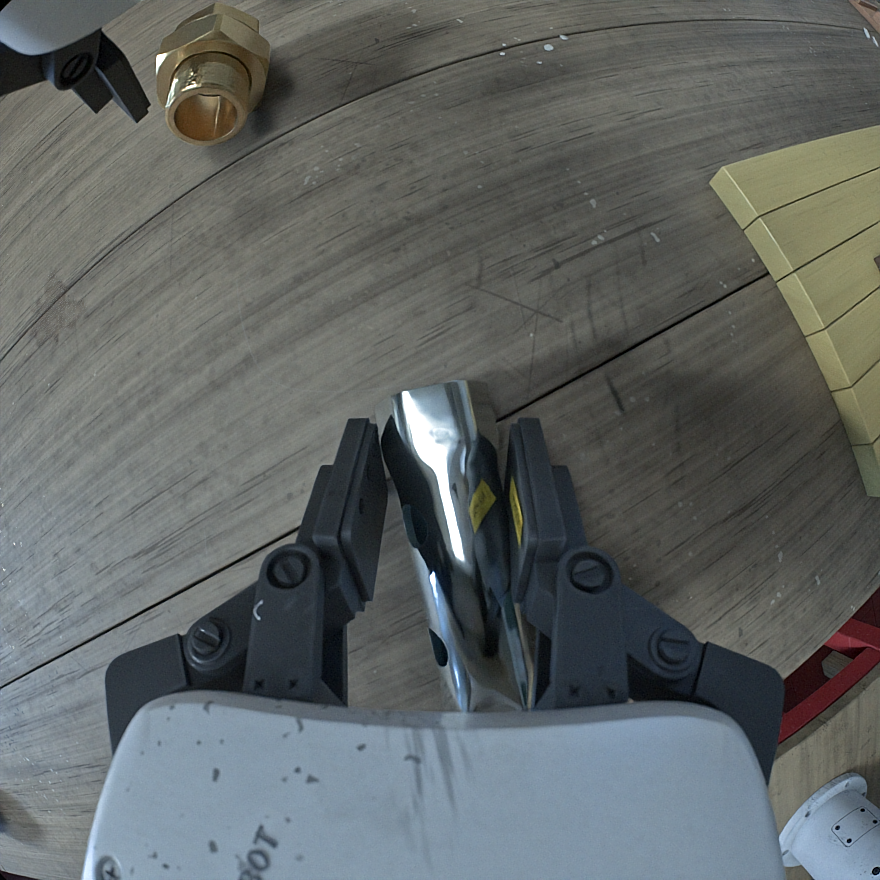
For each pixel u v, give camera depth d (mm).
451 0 144
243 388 132
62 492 132
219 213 137
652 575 125
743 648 122
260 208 137
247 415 132
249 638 63
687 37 140
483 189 135
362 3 145
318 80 141
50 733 125
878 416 114
